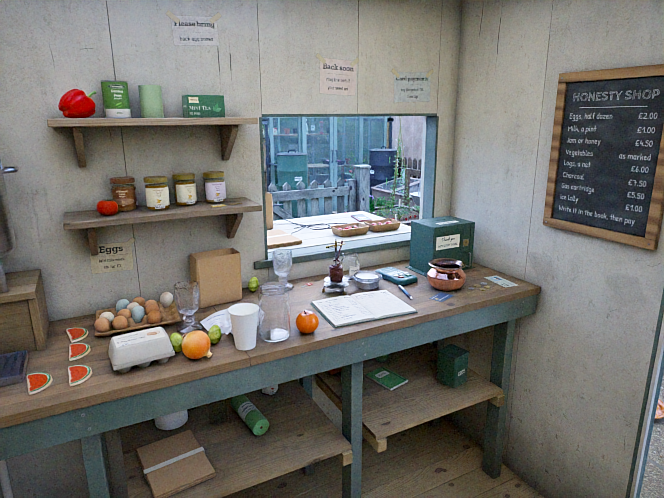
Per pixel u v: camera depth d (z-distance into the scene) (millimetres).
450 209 2276
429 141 2183
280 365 1387
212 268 1656
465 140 2131
